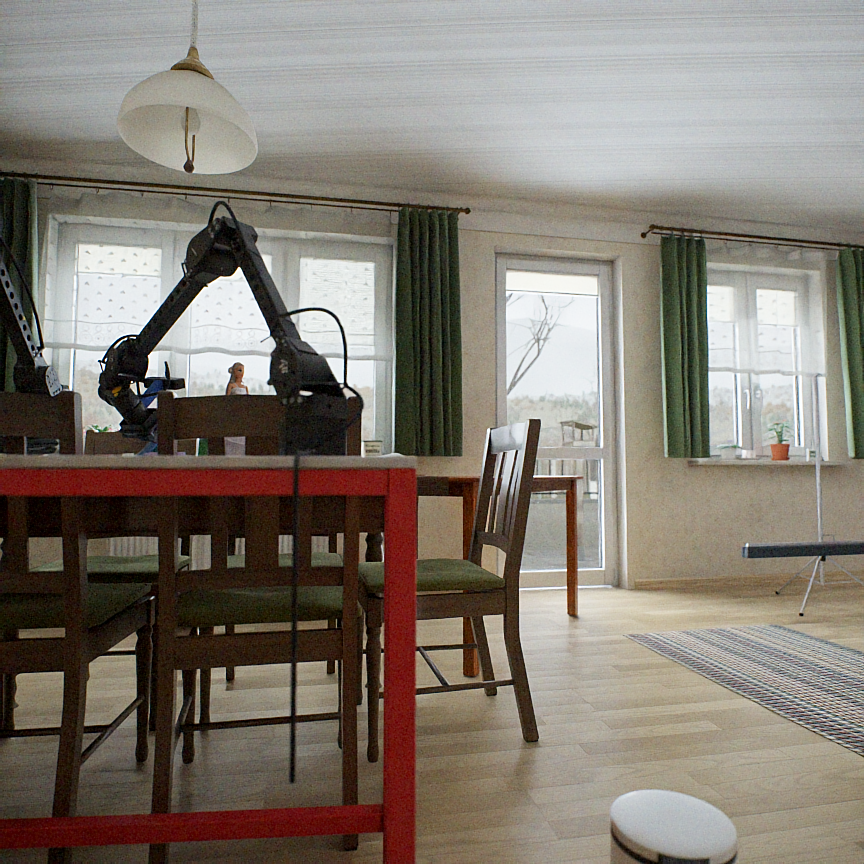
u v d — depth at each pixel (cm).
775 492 421.8
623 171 355.4
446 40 247.0
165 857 114.2
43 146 326.4
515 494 177.1
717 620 312.3
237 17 233.9
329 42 248.1
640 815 85.4
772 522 419.9
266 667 237.0
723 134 315.3
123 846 122.1
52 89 277.2
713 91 279.3
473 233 390.8
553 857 119.3
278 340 104.9
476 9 230.1
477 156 339.2
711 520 410.9
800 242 417.6
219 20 235.4
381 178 364.9
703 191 380.1
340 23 237.4
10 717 173.0
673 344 391.1
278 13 232.0
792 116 298.3
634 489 401.4
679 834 80.7
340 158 341.4
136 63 260.1
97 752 163.5
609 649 261.7
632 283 410.4
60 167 342.9
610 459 409.9
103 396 145.5
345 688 128.7
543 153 335.7
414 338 358.5
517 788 146.0
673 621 310.6
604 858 118.9
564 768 155.9
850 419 410.4
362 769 155.4
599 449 408.9
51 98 284.0
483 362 386.8
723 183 369.3
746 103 288.2
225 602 134.5
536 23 237.3
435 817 133.6
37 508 132.2
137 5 227.1
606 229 409.1
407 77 270.6
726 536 412.3
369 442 359.1
